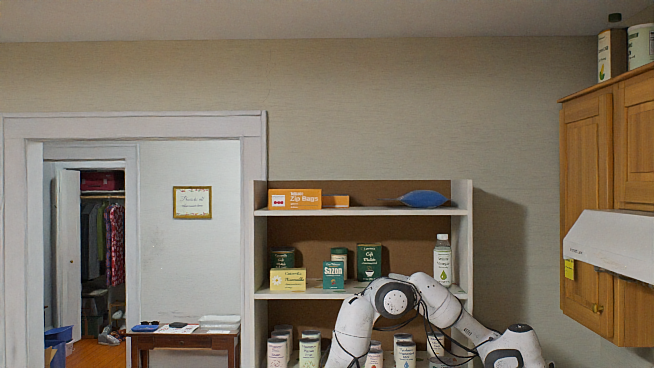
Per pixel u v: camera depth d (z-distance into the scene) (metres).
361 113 2.543
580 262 1.928
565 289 2.062
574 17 2.239
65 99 2.580
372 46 2.541
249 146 2.539
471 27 2.381
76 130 2.561
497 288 2.528
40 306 2.688
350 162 2.545
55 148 4.612
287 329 2.438
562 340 2.521
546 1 2.041
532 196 2.523
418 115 2.536
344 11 2.153
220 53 2.560
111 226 7.372
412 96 2.537
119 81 2.573
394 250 2.507
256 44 2.555
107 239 7.295
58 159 4.629
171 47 2.566
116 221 7.340
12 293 2.571
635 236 1.327
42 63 2.583
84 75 2.577
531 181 2.523
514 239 2.526
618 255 1.347
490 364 1.795
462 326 1.896
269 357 2.235
